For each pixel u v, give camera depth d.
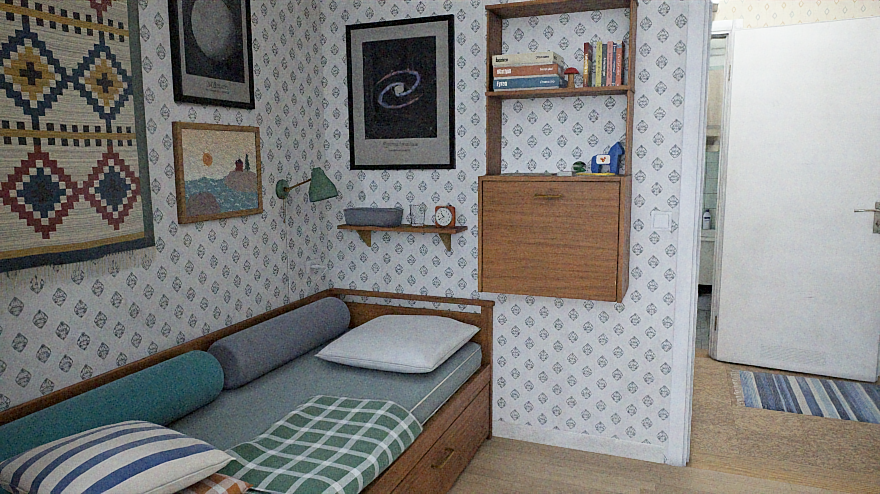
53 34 1.772
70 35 1.823
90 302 1.941
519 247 2.531
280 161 2.809
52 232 1.797
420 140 2.932
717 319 4.024
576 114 2.668
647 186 2.601
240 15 2.494
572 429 2.862
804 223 3.692
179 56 2.199
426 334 2.576
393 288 3.109
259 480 1.587
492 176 2.532
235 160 2.505
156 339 2.192
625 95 2.585
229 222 2.514
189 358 2.098
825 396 3.439
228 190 2.476
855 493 2.470
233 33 2.461
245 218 2.604
